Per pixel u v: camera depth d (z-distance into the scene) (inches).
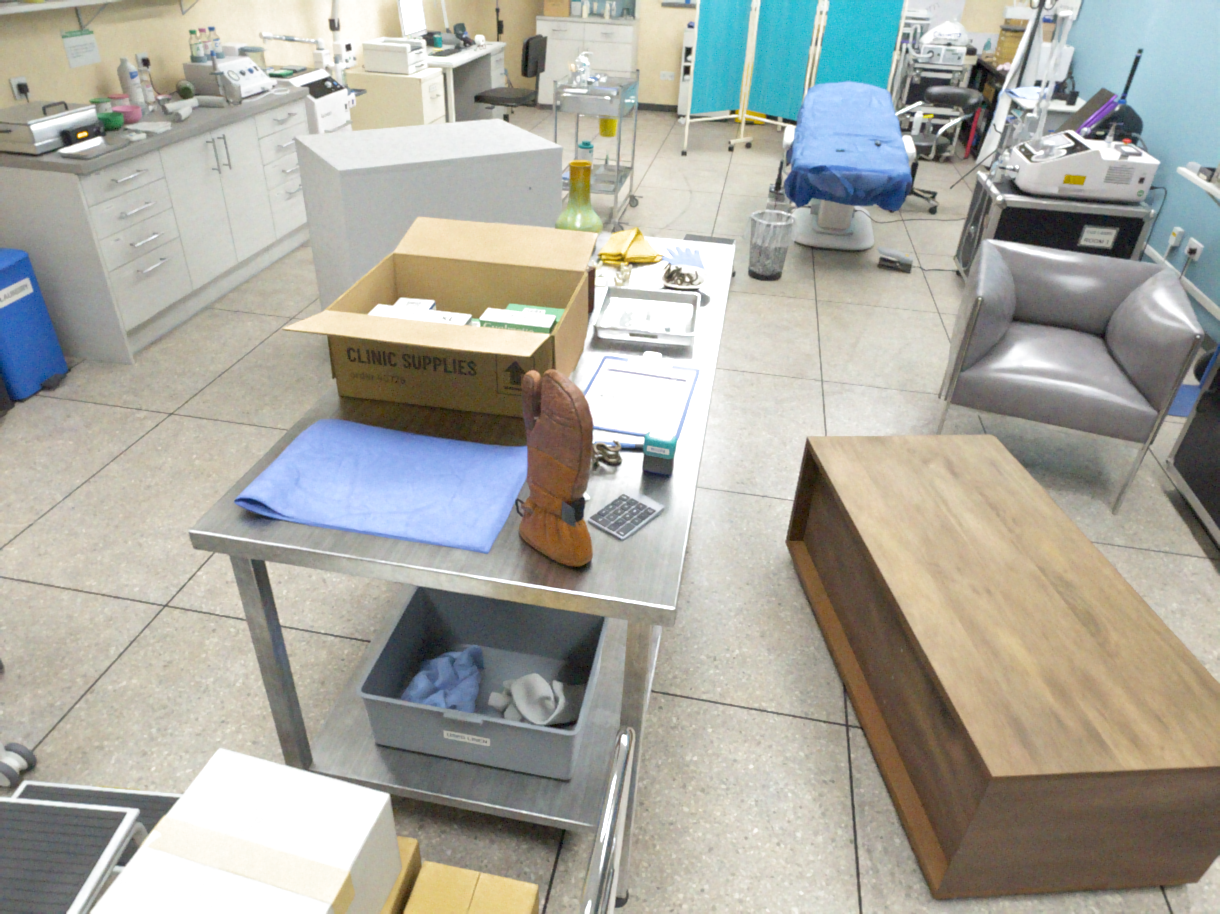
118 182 134.94
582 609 49.80
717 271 95.54
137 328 149.79
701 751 82.33
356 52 254.40
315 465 58.43
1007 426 139.01
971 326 113.52
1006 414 117.76
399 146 135.13
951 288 192.03
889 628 81.76
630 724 56.64
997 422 140.03
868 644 86.89
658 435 58.75
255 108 168.86
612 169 229.52
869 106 222.87
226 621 94.90
